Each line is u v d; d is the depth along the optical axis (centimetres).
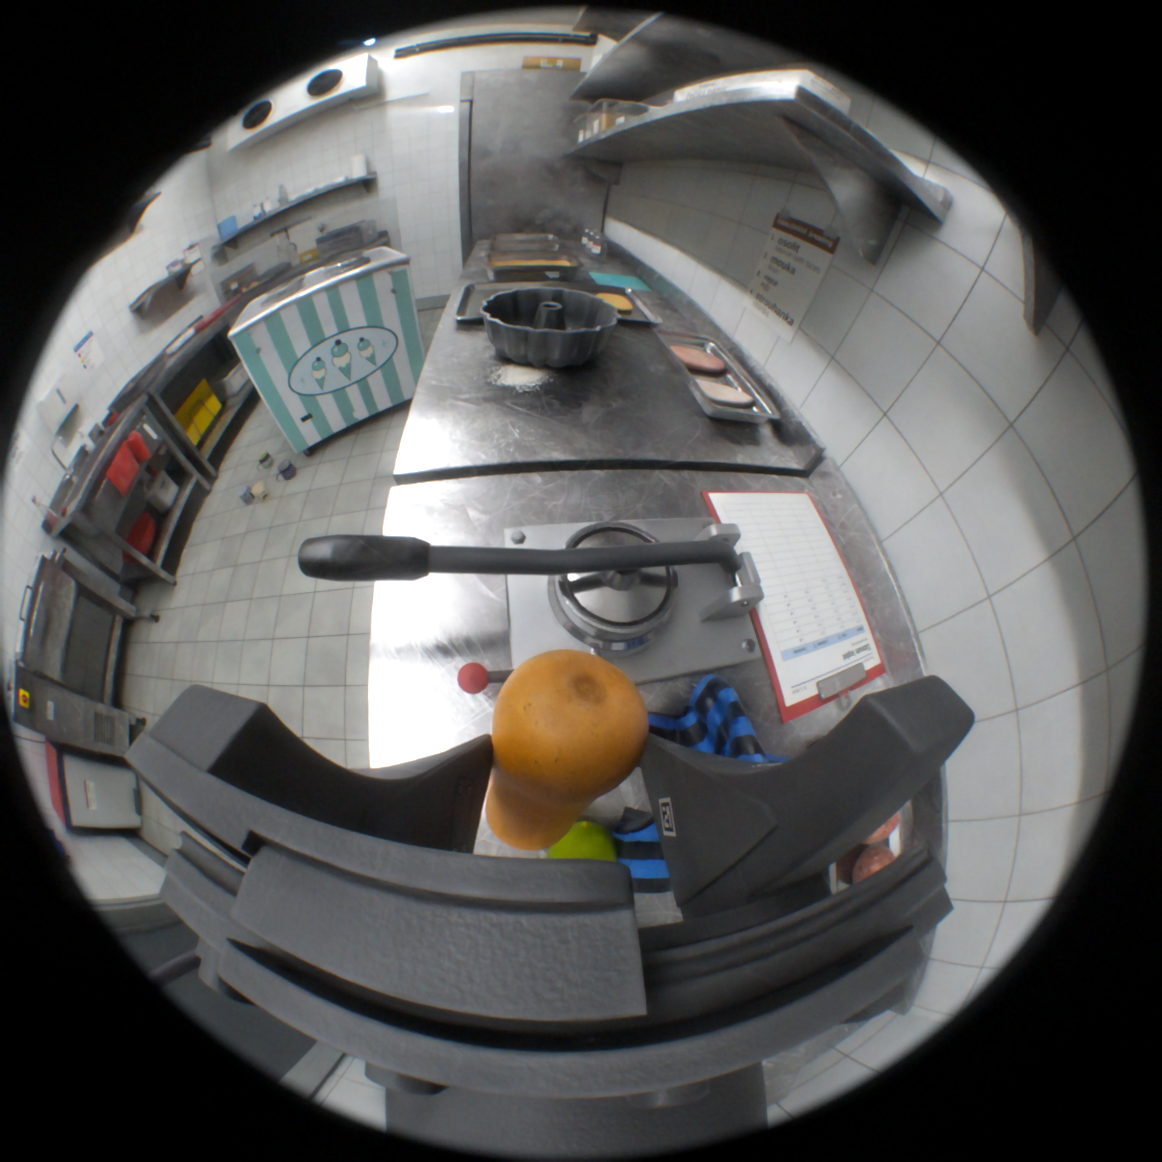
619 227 105.7
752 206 37.6
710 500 43.5
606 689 11.1
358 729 100.4
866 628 37.4
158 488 94.2
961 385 18.5
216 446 155.3
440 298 238.5
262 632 109.0
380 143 76.1
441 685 30.5
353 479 146.8
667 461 47.0
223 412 144.8
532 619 33.0
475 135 60.7
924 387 24.5
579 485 42.5
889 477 35.2
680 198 58.3
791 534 42.7
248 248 105.7
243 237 91.8
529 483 41.9
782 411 52.1
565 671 11.1
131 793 47.8
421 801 6.2
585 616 28.1
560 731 9.4
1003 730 15.7
